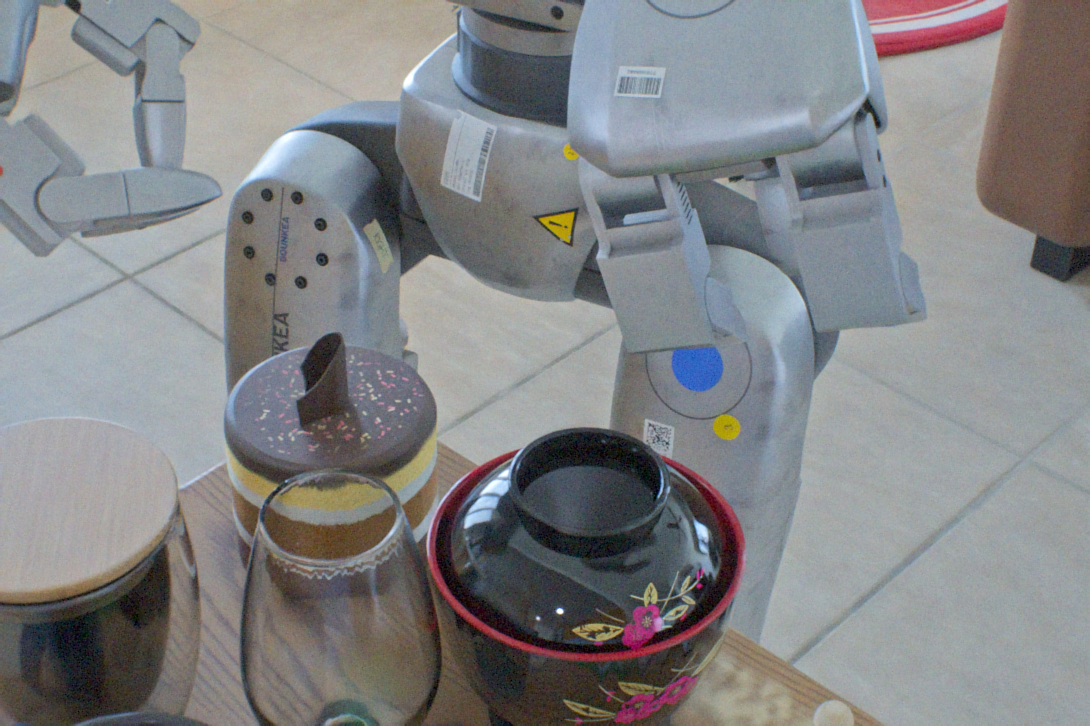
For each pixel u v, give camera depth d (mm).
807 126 478
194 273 2091
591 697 621
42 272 2087
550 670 612
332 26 2584
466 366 1963
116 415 1885
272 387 740
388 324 974
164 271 2093
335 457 707
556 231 875
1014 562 1737
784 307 862
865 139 484
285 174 936
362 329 957
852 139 482
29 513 605
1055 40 1928
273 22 2590
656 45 498
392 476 715
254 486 717
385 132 938
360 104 976
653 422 884
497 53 853
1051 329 2039
